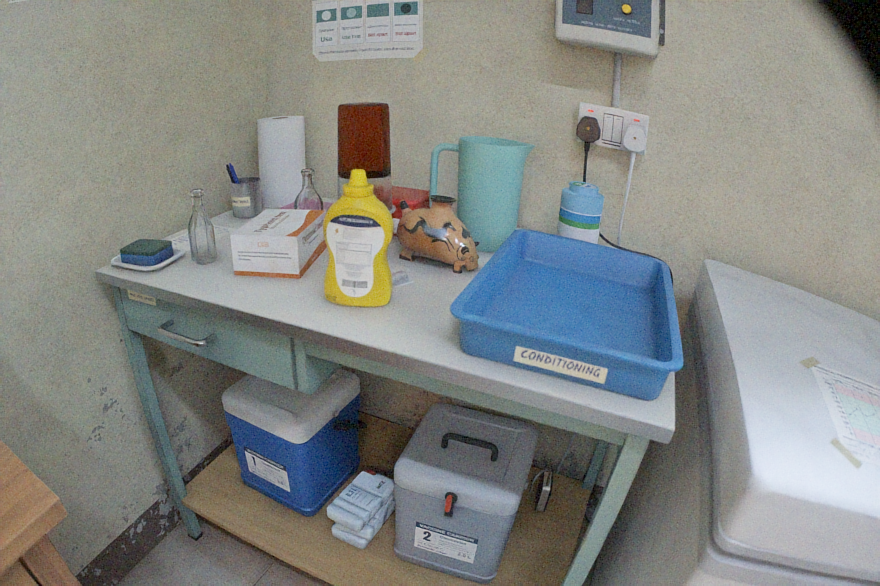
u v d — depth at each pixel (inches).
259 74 45.53
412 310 28.31
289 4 41.17
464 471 36.71
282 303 28.87
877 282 27.49
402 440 56.51
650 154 34.65
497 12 34.20
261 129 43.09
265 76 46.42
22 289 29.70
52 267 31.82
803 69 23.73
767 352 20.69
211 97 41.10
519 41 34.83
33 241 29.53
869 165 23.82
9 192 26.26
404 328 26.54
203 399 52.60
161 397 46.62
